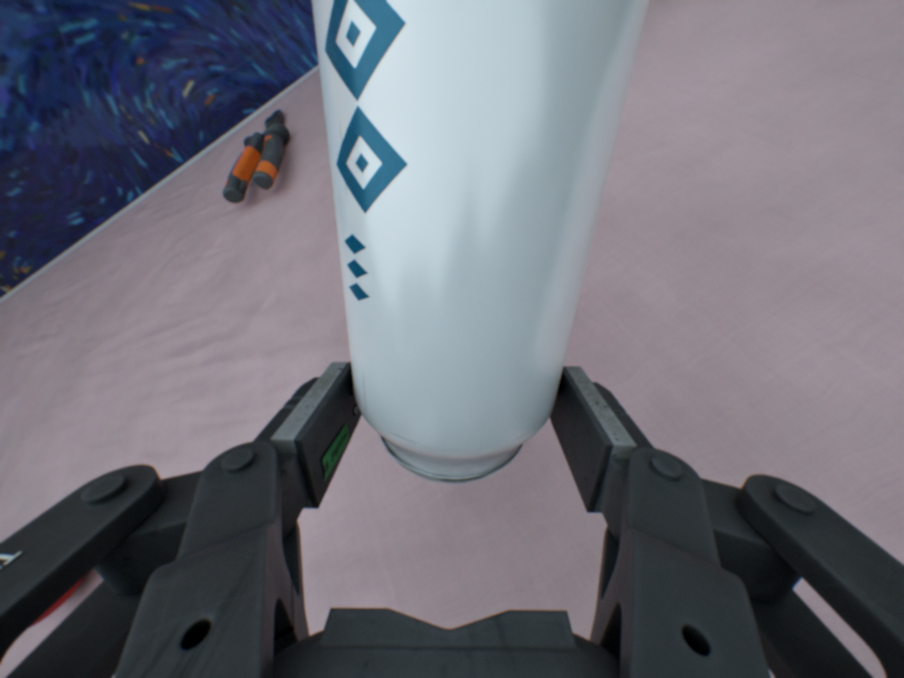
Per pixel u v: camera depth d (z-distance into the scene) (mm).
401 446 78
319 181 339
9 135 387
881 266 149
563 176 52
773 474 132
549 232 56
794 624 53
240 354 268
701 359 157
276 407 232
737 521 55
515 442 78
